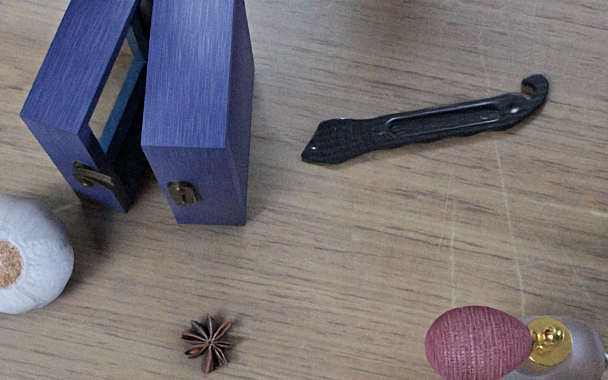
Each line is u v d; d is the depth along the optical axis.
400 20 0.618
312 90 0.607
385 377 0.564
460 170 0.593
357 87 0.607
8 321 0.574
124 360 0.568
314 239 0.584
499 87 0.606
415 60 0.611
